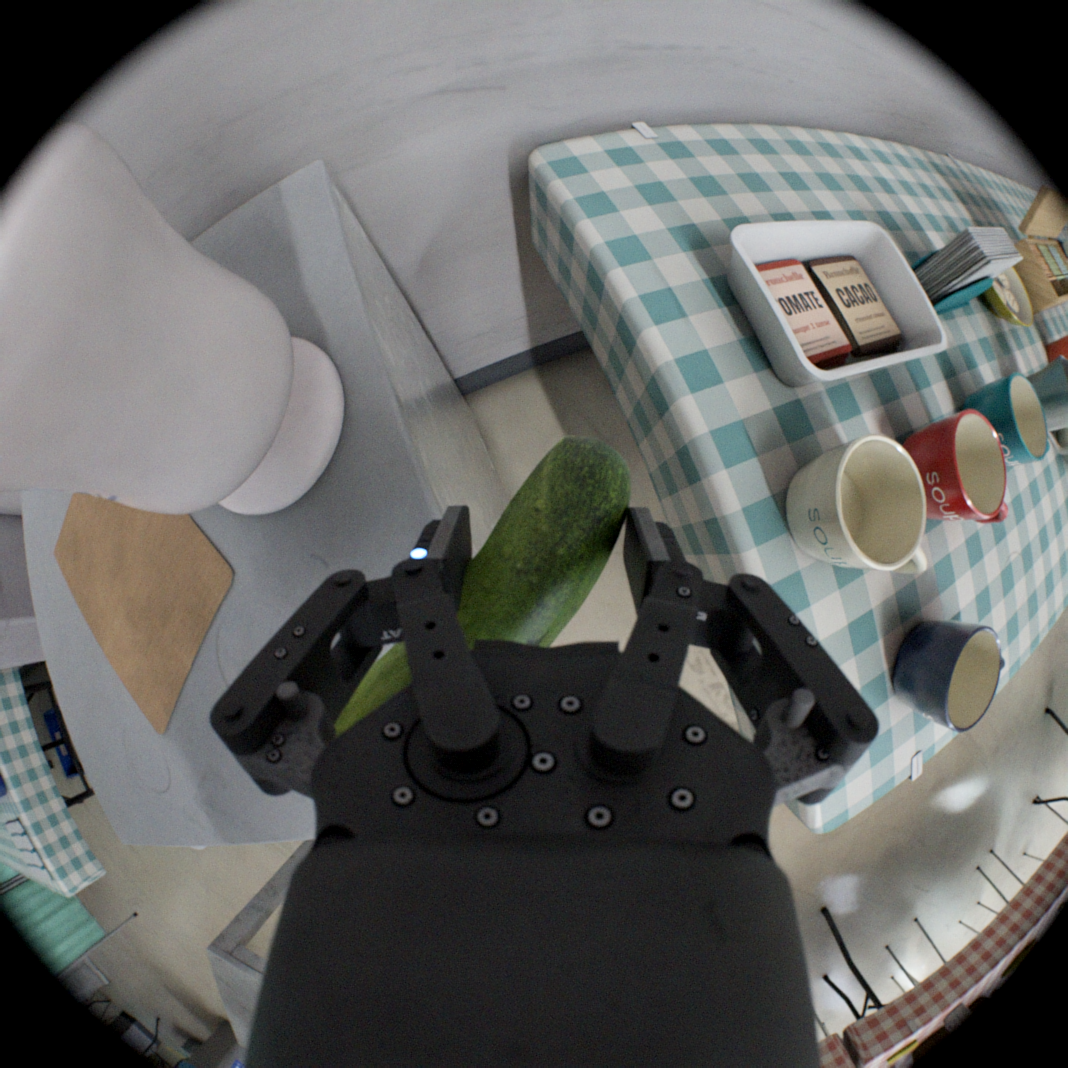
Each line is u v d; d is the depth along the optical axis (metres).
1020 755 0.943
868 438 0.232
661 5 0.172
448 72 0.239
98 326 0.066
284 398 0.168
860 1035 0.378
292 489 0.220
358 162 0.320
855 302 0.291
